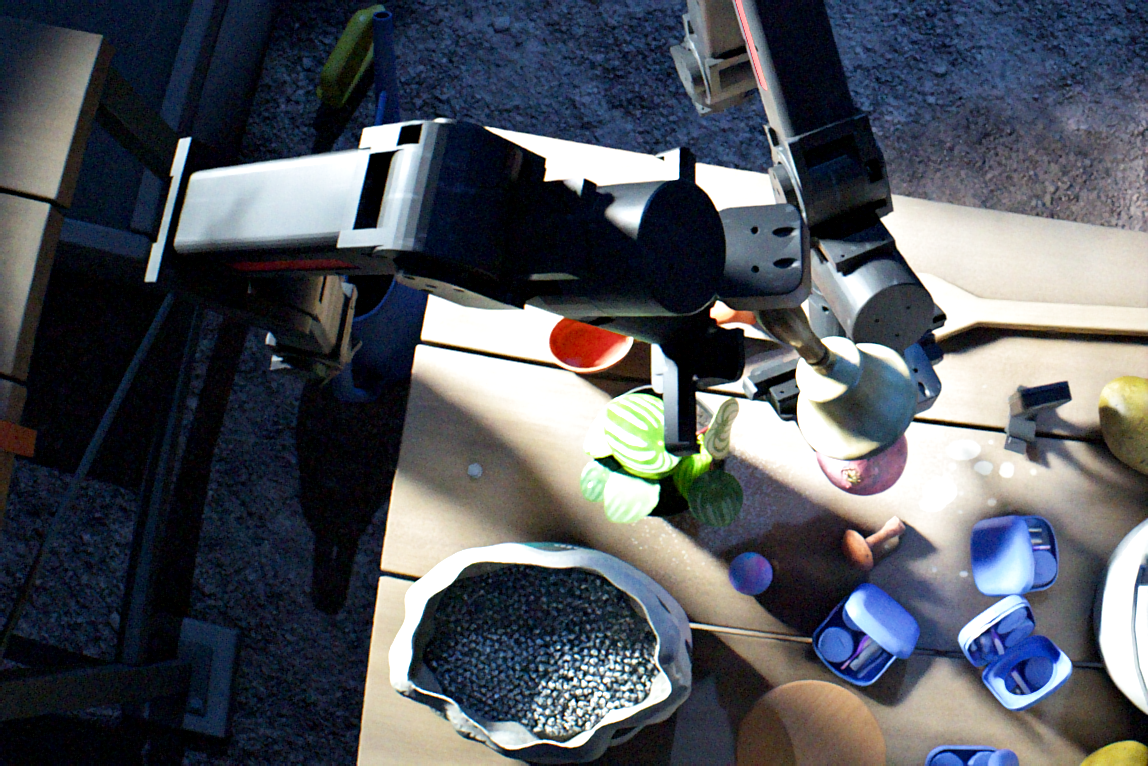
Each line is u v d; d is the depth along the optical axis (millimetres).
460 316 1113
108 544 1525
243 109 1752
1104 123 2096
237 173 658
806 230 686
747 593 1069
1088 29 2146
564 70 1922
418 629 876
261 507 1604
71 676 1117
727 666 1066
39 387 1566
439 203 566
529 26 1931
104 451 1566
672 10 1994
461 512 1056
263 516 1600
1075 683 1128
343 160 609
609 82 1932
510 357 1119
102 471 1556
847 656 1077
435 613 896
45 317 1601
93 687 1169
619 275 594
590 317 659
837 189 925
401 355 1612
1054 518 1177
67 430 1559
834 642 1078
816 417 852
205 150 698
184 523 1566
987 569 1108
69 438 1556
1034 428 1184
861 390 835
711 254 631
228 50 1662
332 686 1547
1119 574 1088
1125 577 1060
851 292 919
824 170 921
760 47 894
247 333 1678
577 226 599
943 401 1191
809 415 862
